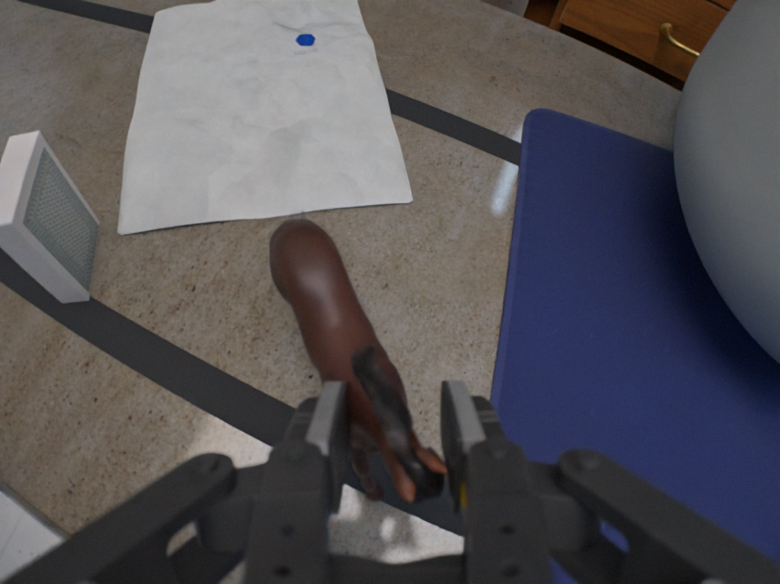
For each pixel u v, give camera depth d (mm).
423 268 299
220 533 92
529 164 341
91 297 268
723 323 303
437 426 259
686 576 63
